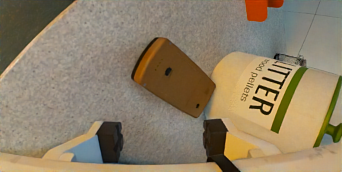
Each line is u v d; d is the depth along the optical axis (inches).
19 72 6.05
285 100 9.15
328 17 23.41
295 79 9.45
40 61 6.48
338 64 18.49
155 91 9.12
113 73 8.67
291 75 9.77
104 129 3.60
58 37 6.68
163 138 12.19
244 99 10.90
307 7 27.01
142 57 8.93
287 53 23.69
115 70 8.69
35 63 6.37
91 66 7.89
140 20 8.76
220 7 12.12
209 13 11.60
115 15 7.91
